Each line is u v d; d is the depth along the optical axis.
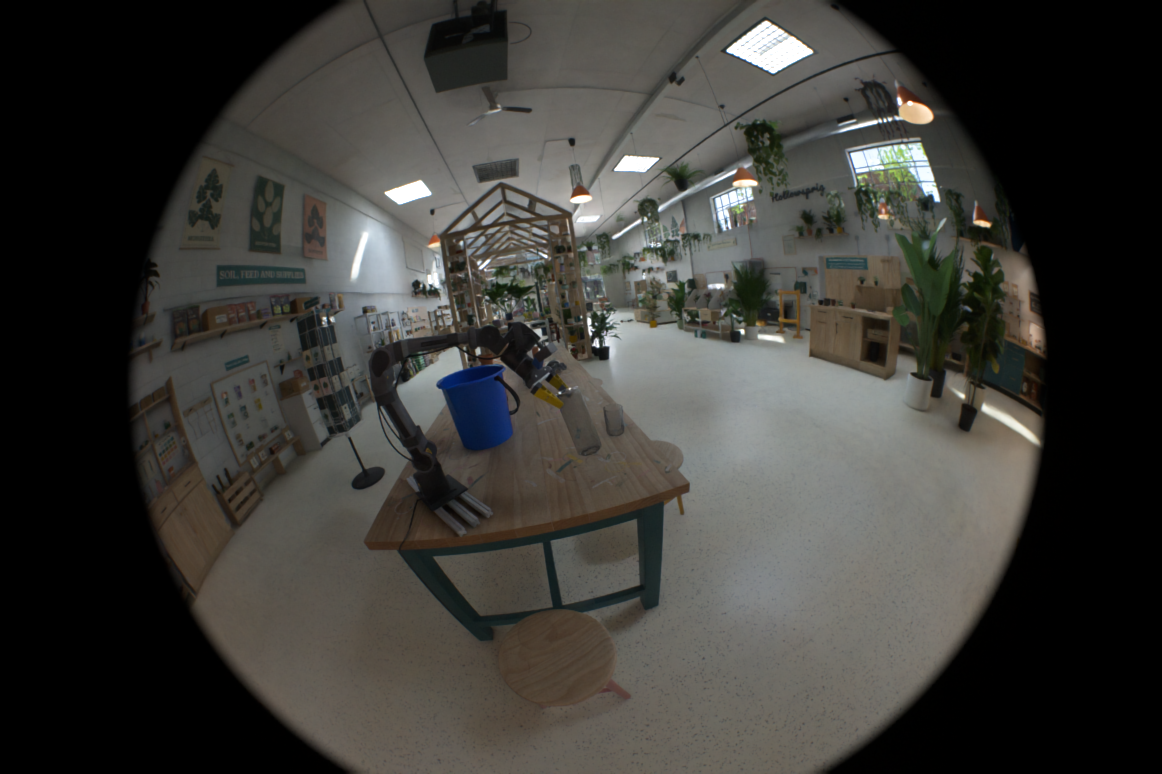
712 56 1.908
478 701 0.515
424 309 9.681
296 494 1.748
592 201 10.295
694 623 0.816
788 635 0.599
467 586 1.110
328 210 3.416
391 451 2.647
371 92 1.601
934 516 0.604
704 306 6.573
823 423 1.964
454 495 0.690
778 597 0.793
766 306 7.336
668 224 11.448
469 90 2.568
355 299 4.902
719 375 3.577
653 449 0.849
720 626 0.766
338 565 1.081
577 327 5.428
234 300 1.440
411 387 5.486
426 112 2.757
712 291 6.347
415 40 0.992
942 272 0.892
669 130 4.739
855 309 2.807
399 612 0.883
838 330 3.064
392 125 2.692
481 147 4.652
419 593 1.027
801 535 1.059
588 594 1.057
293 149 1.606
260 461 1.722
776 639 0.608
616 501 0.651
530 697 0.356
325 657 0.436
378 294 6.061
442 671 0.623
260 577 0.658
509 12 1.019
